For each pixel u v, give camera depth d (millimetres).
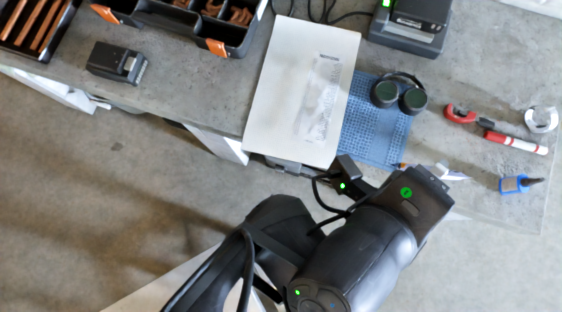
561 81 744
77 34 782
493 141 714
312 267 299
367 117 725
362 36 773
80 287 1394
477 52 761
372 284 292
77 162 1514
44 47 757
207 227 1444
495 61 756
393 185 353
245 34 716
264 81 749
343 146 711
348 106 731
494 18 780
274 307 1370
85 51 772
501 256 1405
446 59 758
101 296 1386
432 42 722
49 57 761
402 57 760
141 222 1451
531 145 693
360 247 310
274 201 398
